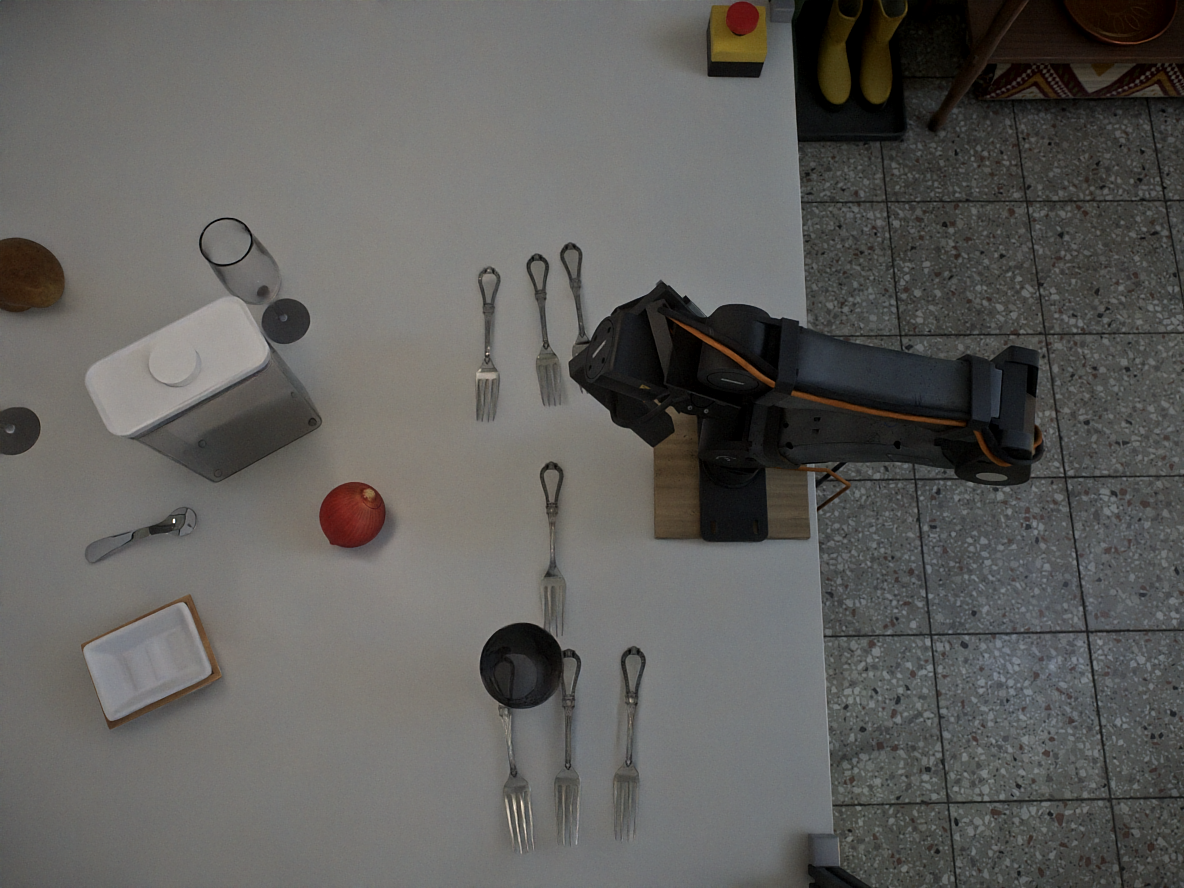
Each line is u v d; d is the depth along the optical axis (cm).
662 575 111.7
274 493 112.8
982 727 181.7
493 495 113.4
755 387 81.3
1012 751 180.7
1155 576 189.5
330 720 106.8
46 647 107.9
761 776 106.6
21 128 123.4
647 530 112.9
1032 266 204.9
